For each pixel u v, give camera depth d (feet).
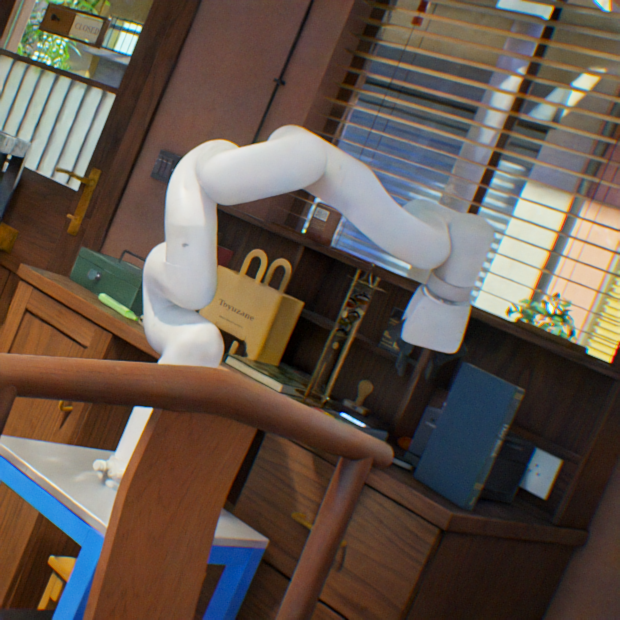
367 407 8.800
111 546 3.550
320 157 5.771
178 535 3.756
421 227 5.894
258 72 10.416
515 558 6.906
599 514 7.433
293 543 6.815
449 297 6.217
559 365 7.804
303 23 10.105
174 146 10.963
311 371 9.239
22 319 9.041
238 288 8.844
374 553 6.424
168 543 3.728
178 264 6.122
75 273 9.356
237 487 9.454
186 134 10.886
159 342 6.376
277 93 10.202
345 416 7.319
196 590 3.861
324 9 10.032
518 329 7.585
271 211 10.024
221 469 3.819
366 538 6.481
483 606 6.842
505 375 8.066
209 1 11.063
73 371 3.187
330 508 4.280
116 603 3.602
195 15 11.140
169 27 11.303
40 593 8.682
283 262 9.011
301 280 9.128
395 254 5.990
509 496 7.122
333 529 4.271
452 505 6.341
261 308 8.655
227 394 3.623
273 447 7.073
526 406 7.906
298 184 5.798
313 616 6.607
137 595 3.663
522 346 8.024
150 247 10.890
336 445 4.102
